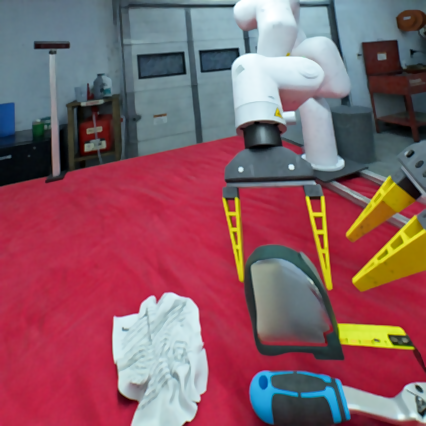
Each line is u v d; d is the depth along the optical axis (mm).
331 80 644
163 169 854
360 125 2532
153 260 447
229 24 2877
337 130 2693
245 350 293
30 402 265
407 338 185
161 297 372
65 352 310
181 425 232
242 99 342
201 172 800
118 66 2458
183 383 254
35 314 365
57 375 287
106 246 495
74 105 1870
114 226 558
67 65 2309
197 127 2584
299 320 195
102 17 2469
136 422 238
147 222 561
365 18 3721
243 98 342
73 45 2348
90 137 1912
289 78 361
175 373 263
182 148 1060
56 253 489
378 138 3210
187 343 304
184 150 1031
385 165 2443
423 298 334
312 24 3294
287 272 210
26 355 311
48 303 381
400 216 474
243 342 302
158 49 2562
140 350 298
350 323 312
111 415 249
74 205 668
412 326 302
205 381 265
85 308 367
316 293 198
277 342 194
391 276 159
